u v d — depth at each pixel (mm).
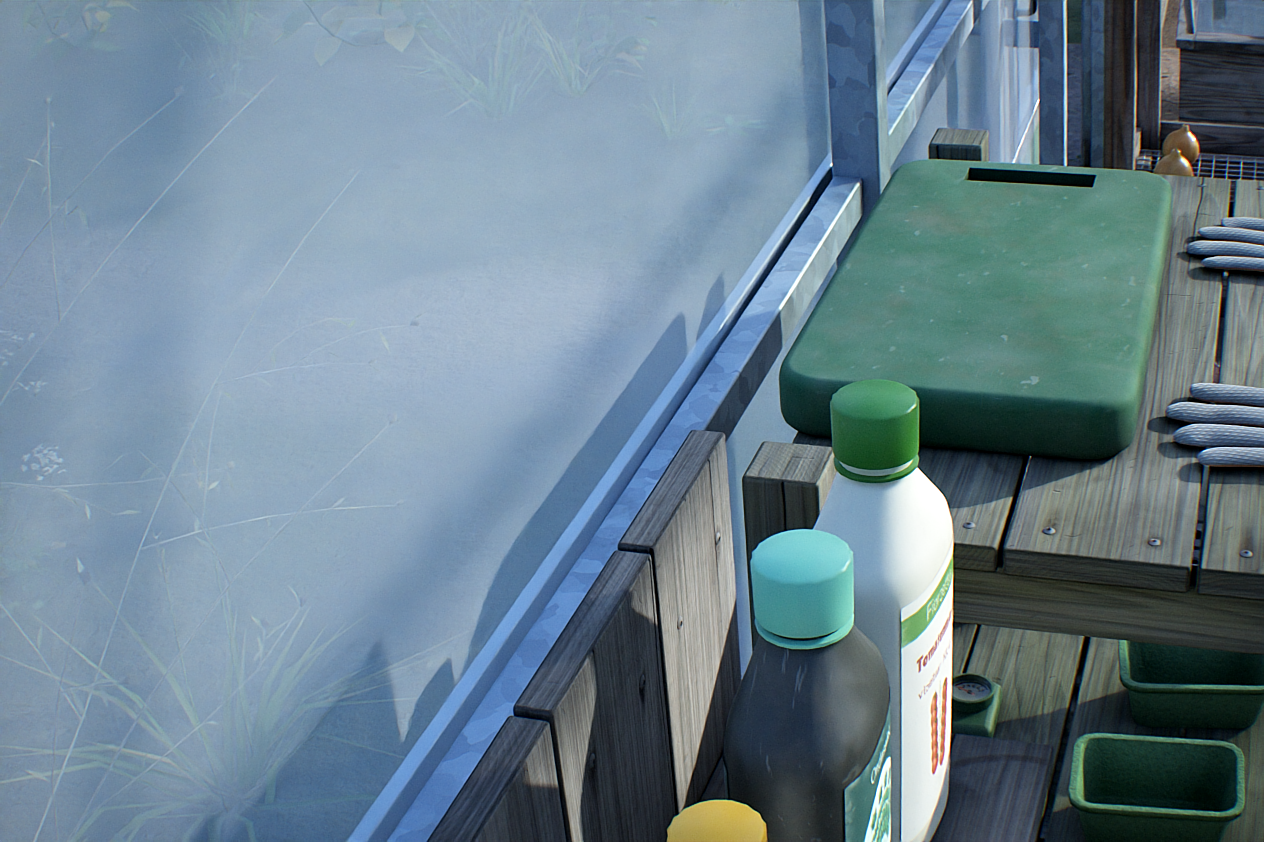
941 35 2165
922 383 1037
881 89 1713
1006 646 1595
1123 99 2479
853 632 705
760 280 1573
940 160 1368
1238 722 1442
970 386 1028
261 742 3059
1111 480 995
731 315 1497
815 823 685
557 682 746
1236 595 906
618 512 1212
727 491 939
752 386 1421
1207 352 1125
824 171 1776
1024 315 1107
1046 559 938
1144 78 3107
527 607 1127
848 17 1668
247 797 3030
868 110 1707
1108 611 950
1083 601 953
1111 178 1306
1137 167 3086
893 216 1273
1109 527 952
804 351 1090
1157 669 1513
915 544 793
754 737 684
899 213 1277
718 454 918
